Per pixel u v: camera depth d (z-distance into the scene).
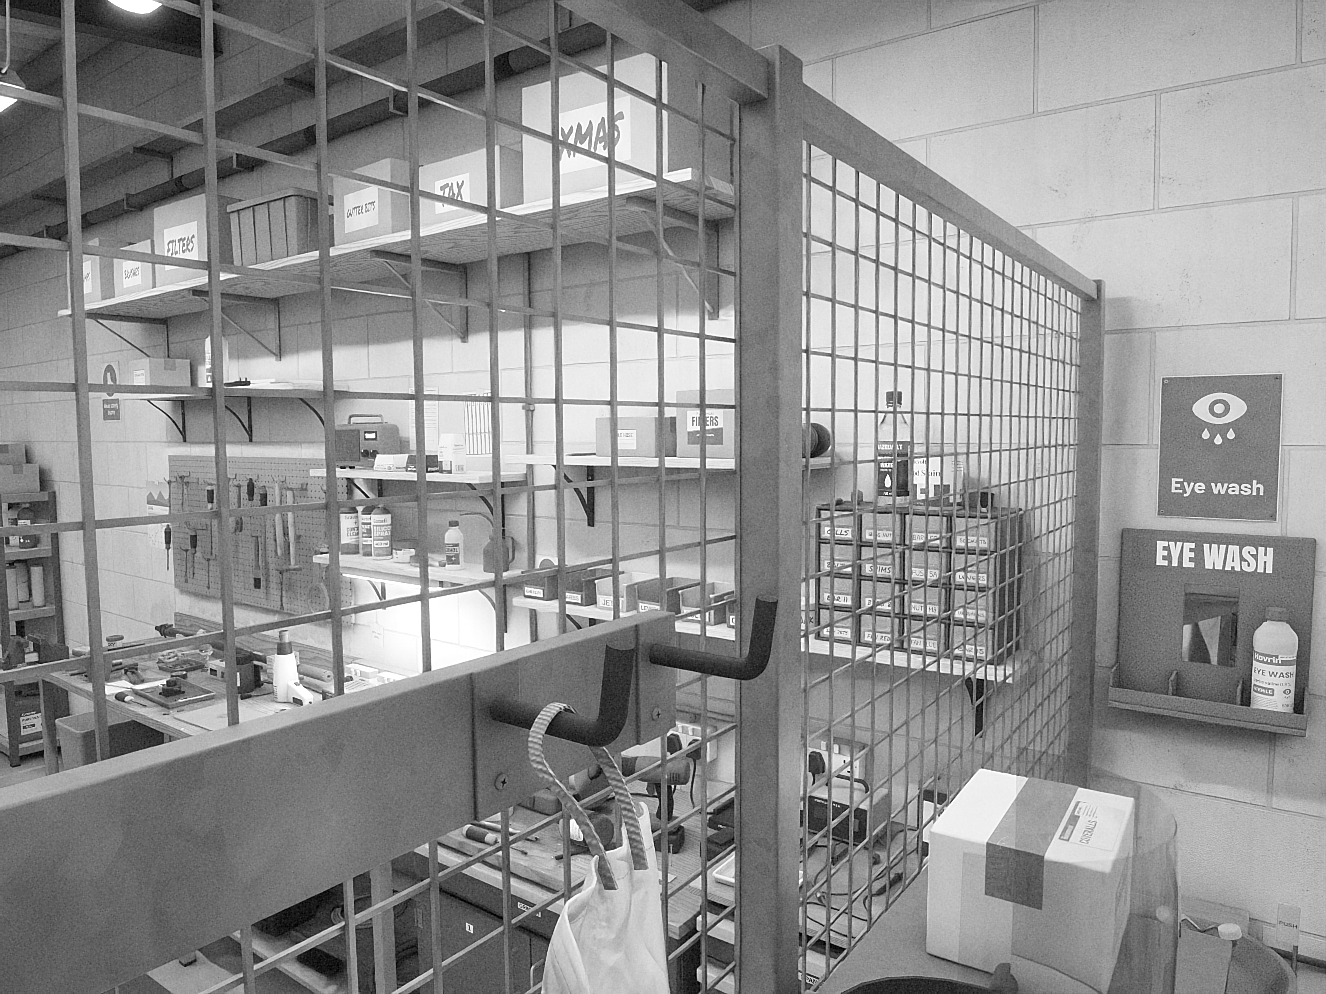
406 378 3.002
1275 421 1.568
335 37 3.124
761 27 2.128
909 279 1.955
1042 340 1.799
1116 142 1.693
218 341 0.350
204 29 0.340
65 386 0.309
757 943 0.696
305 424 3.379
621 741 0.485
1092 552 1.695
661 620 0.506
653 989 0.388
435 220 2.351
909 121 1.931
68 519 4.821
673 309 2.334
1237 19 1.562
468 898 2.146
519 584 2.742
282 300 3.421
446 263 2.724
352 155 3.105
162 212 3.226
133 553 4.353
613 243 0.545
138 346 4.180
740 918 0.704
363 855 0.352
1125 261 1.699
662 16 0.536
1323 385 1.526
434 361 2.911
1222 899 1.666
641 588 2.251
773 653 0.671
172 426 4.023
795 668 0.693
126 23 3.316
